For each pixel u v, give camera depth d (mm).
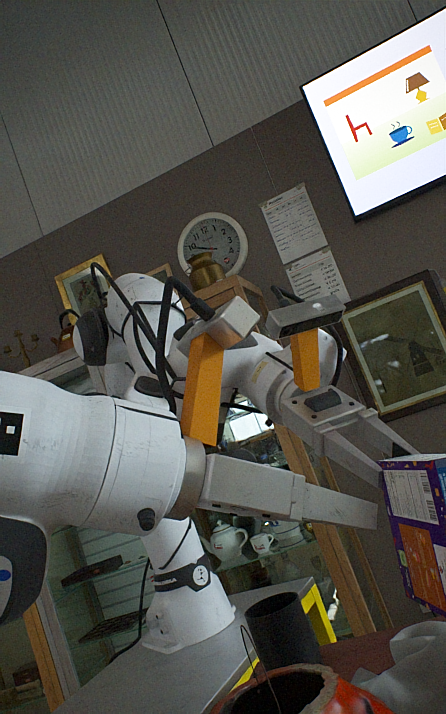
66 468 347
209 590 1177
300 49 2633
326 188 2513
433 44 2327
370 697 404
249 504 396
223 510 442
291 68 2643
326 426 628
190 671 1002
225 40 2739
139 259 2769
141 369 887
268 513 403
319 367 733
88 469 350
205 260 2375
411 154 2341
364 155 2395
